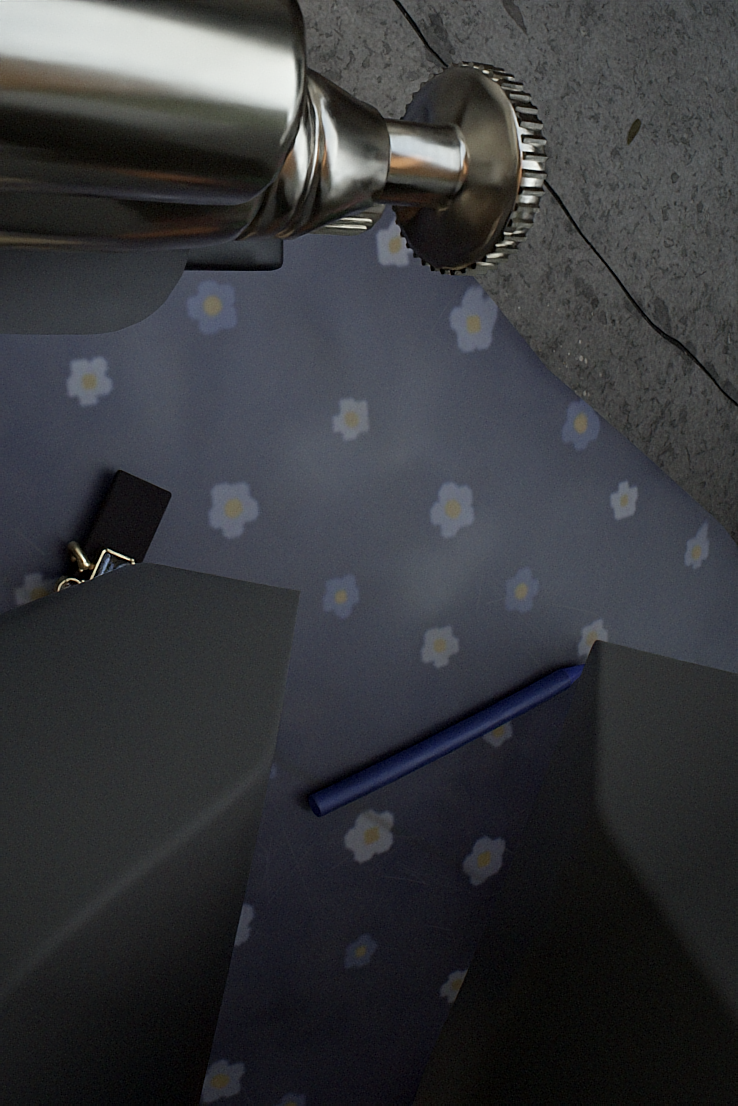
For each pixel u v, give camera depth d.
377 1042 0.319
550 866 0.055
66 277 0.080
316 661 0.320
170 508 0.303
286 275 0.325
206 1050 0.055
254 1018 0.300
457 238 0.074
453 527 0.345
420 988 0.328
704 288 1.481
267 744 0.050
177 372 0.307
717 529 0.404
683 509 0.395
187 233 0.062
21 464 0.286
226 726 0.052
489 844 0.344
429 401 0.344
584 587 0.369
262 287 0.321
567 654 0.364
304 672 0.318
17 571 0.283
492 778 0.346
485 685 0.347
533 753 0.355
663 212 1.452
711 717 0.059
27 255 0.078
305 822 0.314
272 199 0.063
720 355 1.488
